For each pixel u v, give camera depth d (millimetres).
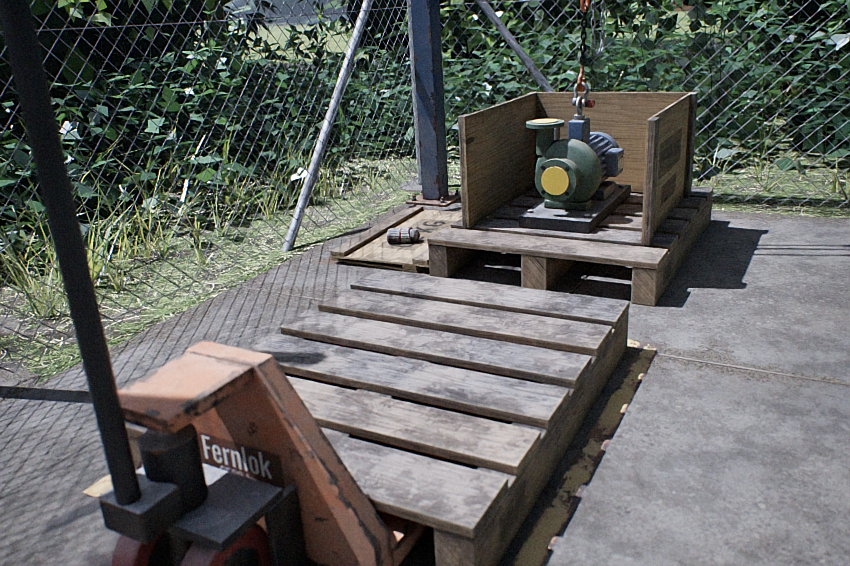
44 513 1487
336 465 1176
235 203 3723
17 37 828
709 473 1483
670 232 2533
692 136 2825
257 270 2843
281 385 1171
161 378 1131
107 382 983
